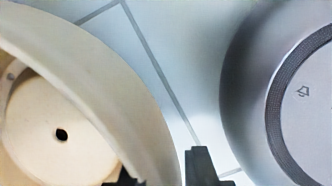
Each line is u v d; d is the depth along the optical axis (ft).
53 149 0.719
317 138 0.535
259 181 0.589
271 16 0.512
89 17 0.678
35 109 0.699
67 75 0.339
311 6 0.486
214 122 0.693
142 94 0.455
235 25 0.631
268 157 0.557
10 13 0.399
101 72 0.401
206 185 0.320
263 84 0.525
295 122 0.534
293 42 0.499
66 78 0.335
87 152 0.705
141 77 0.694
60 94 0.678
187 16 0.642
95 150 0.700
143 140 0.392
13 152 0.792
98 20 0.676
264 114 0.539
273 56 0.511
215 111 0.686
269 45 0.511
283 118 0.536
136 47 0.678
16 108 0.707
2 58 0.681
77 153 0.710
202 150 0.413
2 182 0.764
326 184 0.554
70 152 0.713
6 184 0.766
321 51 0.497
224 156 0.710
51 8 0.687
